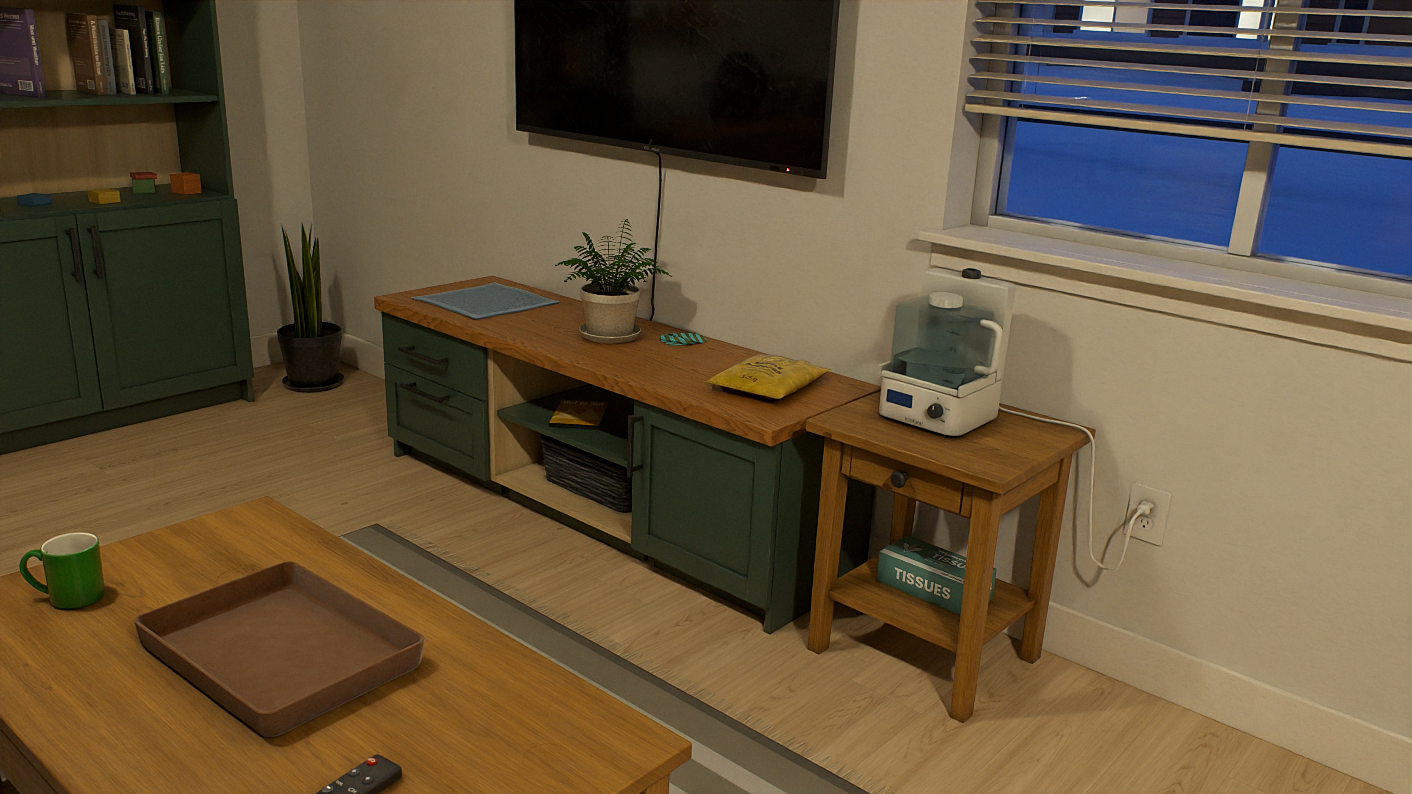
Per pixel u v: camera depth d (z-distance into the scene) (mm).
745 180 2933
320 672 1628
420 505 3239
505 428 3224
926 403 2346
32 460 3423
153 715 1524
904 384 2373
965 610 2288
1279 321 2148
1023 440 2348
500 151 3548
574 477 3123
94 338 3504
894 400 2397
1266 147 2231
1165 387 2331
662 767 1478
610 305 2978
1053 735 2332
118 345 3571
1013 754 2266
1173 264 2330
